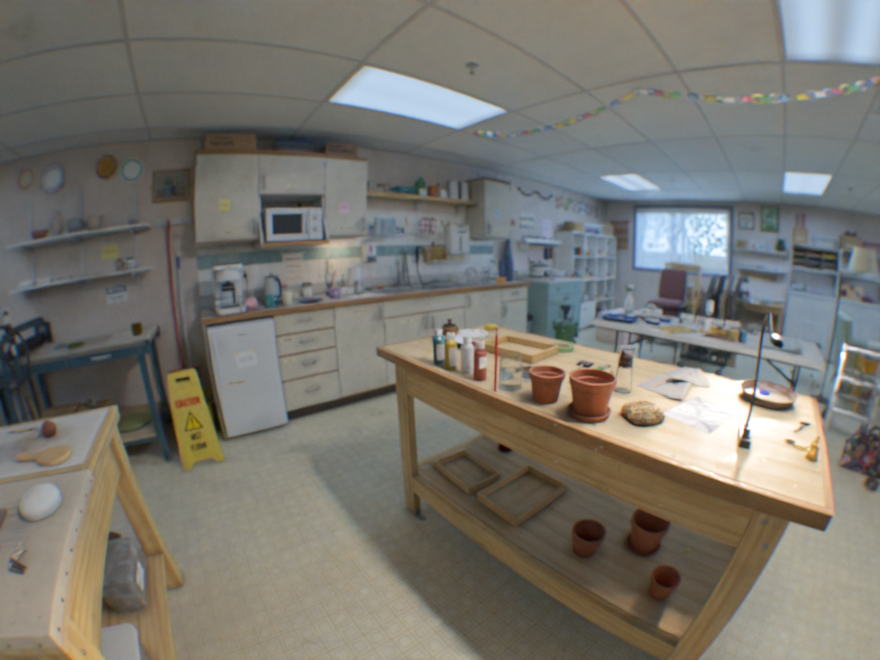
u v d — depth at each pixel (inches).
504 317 155.90
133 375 82.83
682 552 38.36
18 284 51.42
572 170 159.43
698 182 148.60
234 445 84.84
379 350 59.38
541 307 181.56
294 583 44.92
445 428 100.63
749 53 38.46
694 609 28.61
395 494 70.74
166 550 37.91
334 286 125.74
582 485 57.56
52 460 19.00
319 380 104.56
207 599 37.33
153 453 73.96
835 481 51.03
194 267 92.66
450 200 144.85
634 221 235.85
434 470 64.12
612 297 248.33
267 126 88.19
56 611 7.23
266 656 30.78
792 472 19.25
